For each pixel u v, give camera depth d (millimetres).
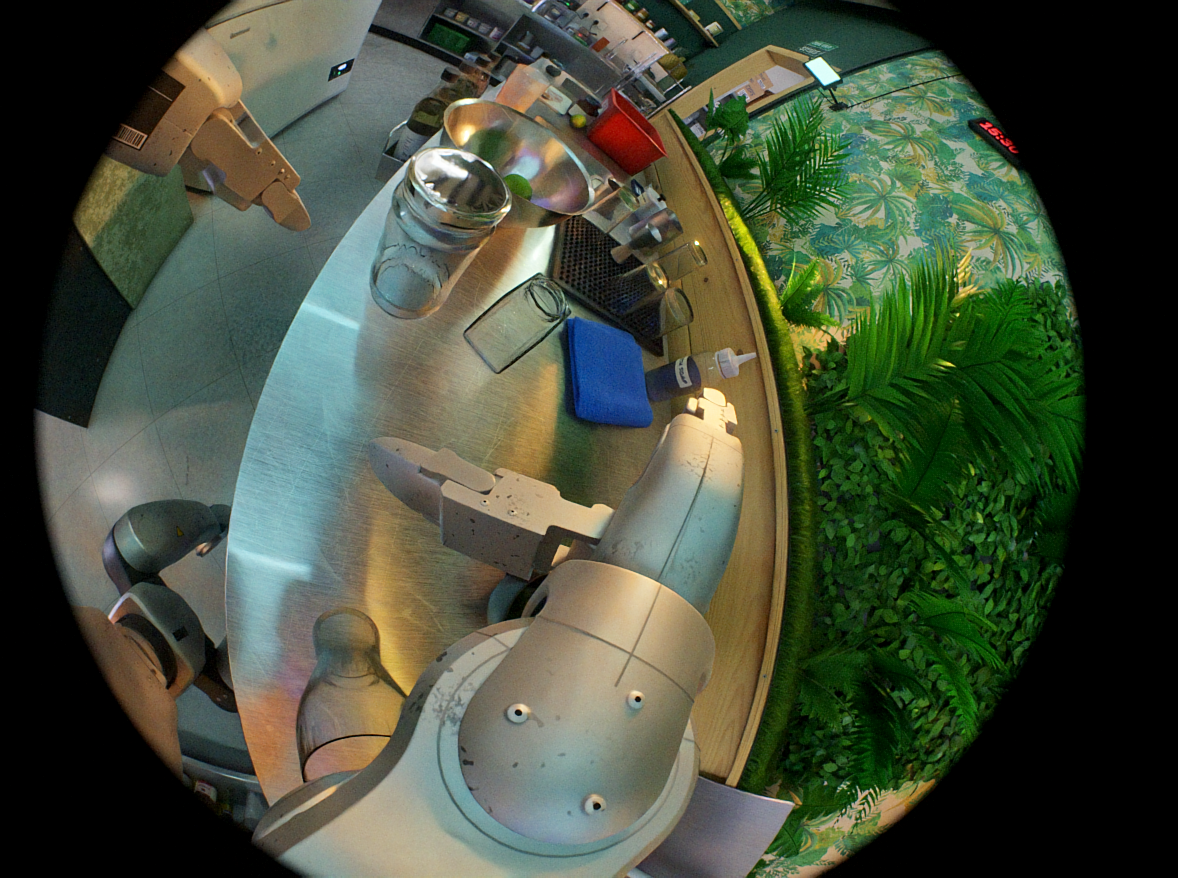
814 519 447
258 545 159
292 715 116
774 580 346
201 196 463
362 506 230
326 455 218
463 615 263
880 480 424
